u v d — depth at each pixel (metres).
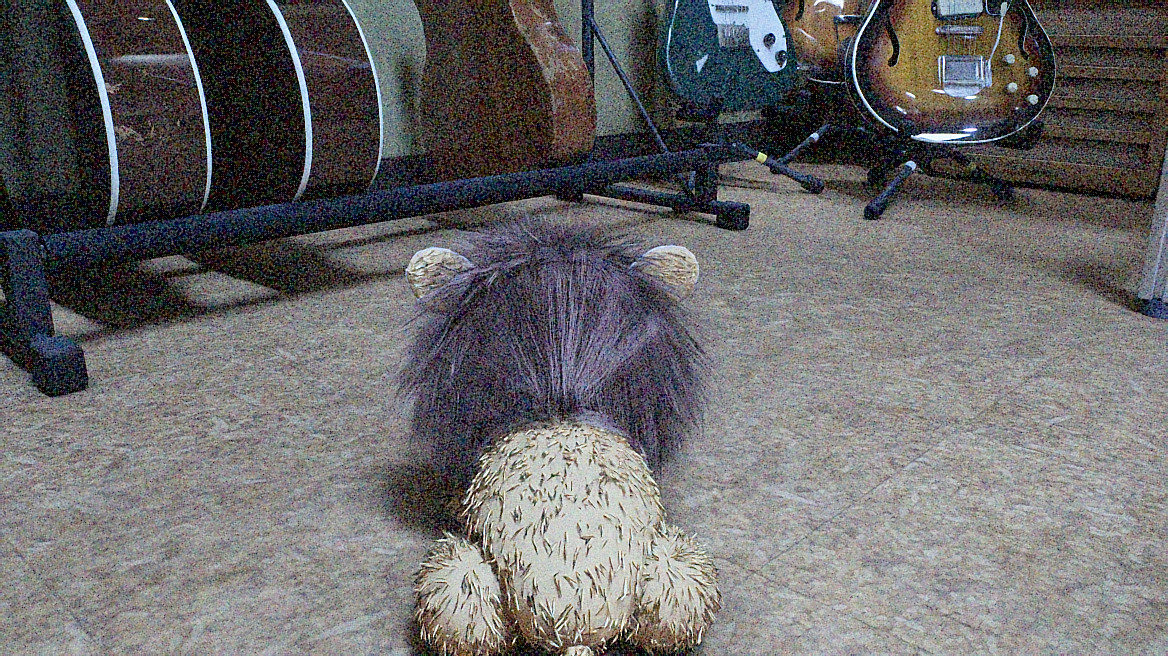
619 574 0.448
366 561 0.573
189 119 0.901
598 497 0.472
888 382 0.879
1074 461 0.717
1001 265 1.339
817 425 0.780
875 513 0.636
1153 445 0.746
